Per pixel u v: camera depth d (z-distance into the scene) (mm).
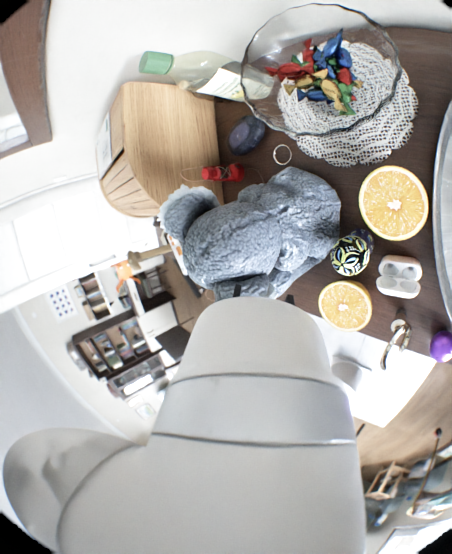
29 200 743
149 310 3032
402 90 100
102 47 105
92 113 295
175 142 277
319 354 77
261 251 176
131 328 3311
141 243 1417
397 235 157
